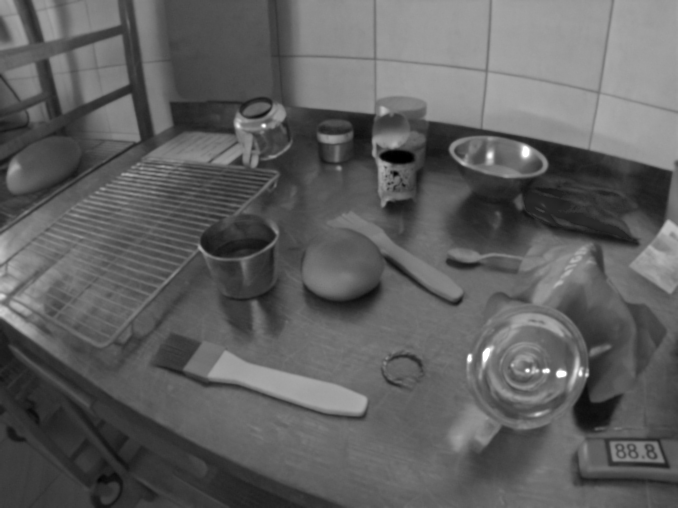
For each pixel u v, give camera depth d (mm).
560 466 278
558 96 638
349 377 369
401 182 579
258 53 758
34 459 1063
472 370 299
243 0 703
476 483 277
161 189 681
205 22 756
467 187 653
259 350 396
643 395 320
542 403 254
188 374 365
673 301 418
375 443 313
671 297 424
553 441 298
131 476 905
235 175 665
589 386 314
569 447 291
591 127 641
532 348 263
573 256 398
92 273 464
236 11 721
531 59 624
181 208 624
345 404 336
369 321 425
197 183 646
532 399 257
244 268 425
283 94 841
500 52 639
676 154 590
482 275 478
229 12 727
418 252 518
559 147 664
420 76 718
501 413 273
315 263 438
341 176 691
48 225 603
